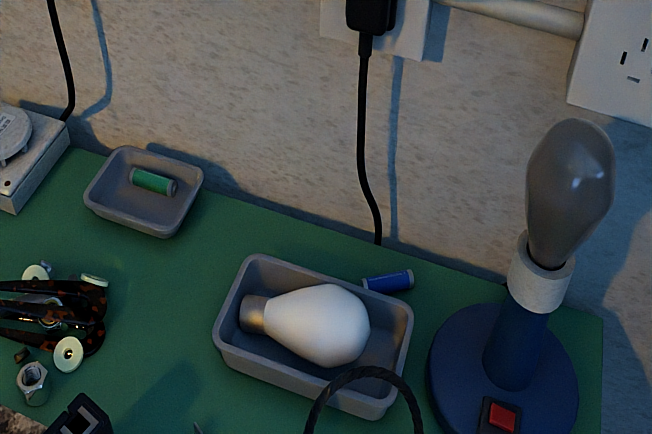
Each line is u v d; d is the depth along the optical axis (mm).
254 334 565
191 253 620
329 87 592
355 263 622
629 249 581
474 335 544
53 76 701
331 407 528
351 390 497
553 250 417
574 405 515
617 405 701
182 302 585
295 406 527
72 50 670
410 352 564
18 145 644
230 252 624
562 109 527
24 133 652
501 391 508
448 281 614
